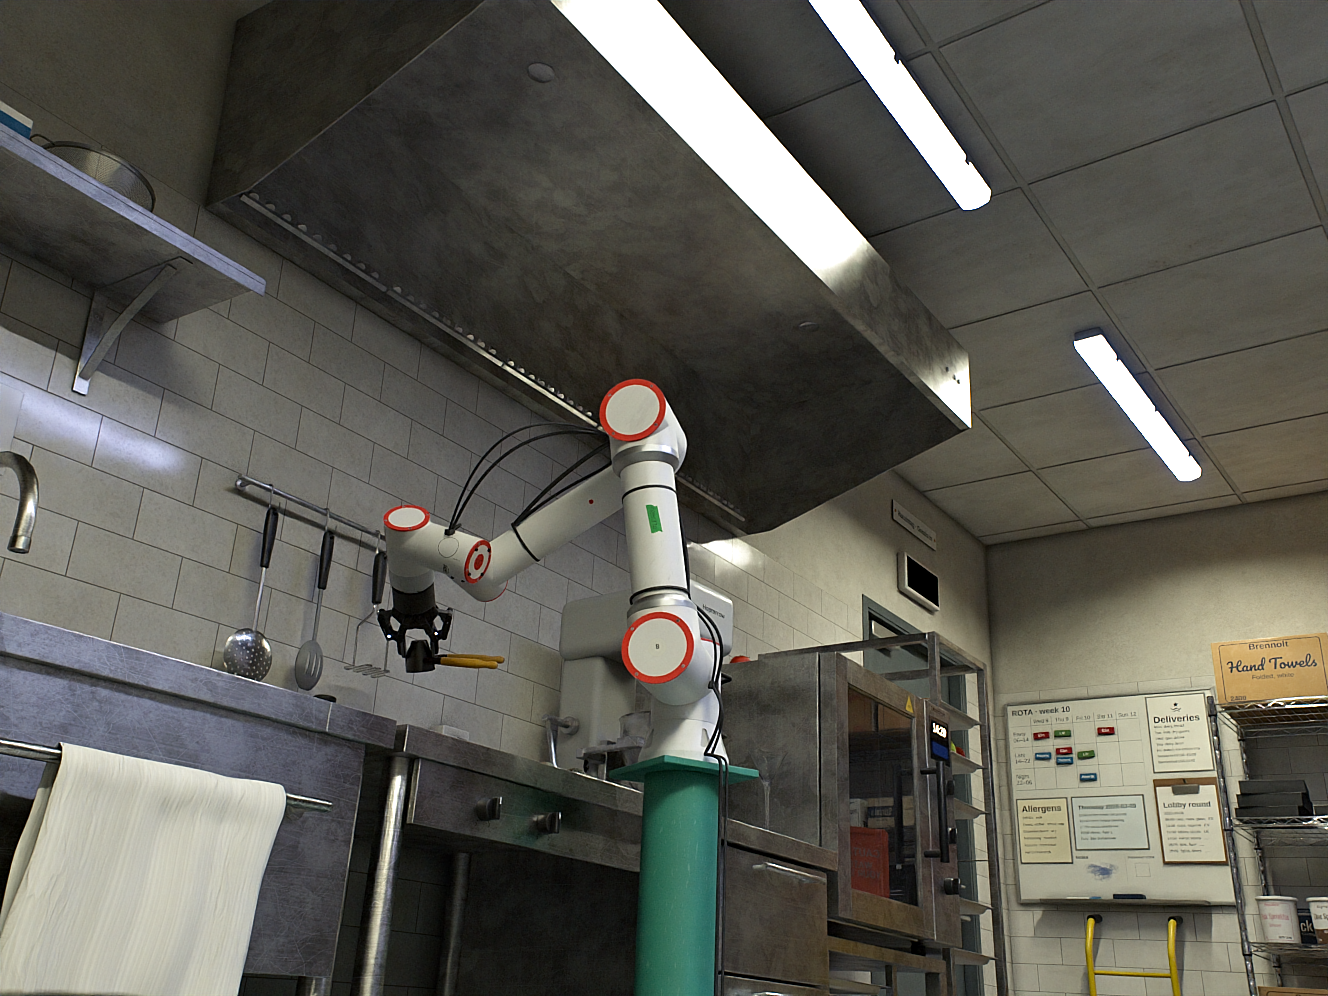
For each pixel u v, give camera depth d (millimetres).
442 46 2782
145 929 1406
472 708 2995
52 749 1367
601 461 3597
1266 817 4656
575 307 3548
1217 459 5110
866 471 3963
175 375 2489
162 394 2458
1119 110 3292
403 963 2705
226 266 2272
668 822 2064
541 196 3239
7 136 1991
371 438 2877
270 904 1618
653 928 2014
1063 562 5837
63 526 2254
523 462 3307
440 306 3083
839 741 2961
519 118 2976
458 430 3121
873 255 3412
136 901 1403
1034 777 5581
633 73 2535
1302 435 4895
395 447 2934
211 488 2508
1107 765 5435
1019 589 5908
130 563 2342
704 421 4026
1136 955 5168
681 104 2675
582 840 2124
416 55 2376
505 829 1977
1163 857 5203
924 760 3333
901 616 5133
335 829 1716
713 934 2033
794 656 3081
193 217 2594
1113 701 5505
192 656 2411
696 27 3072
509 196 3246
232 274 2279
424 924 2768
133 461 2383
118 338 2406
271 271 2730
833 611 4641
